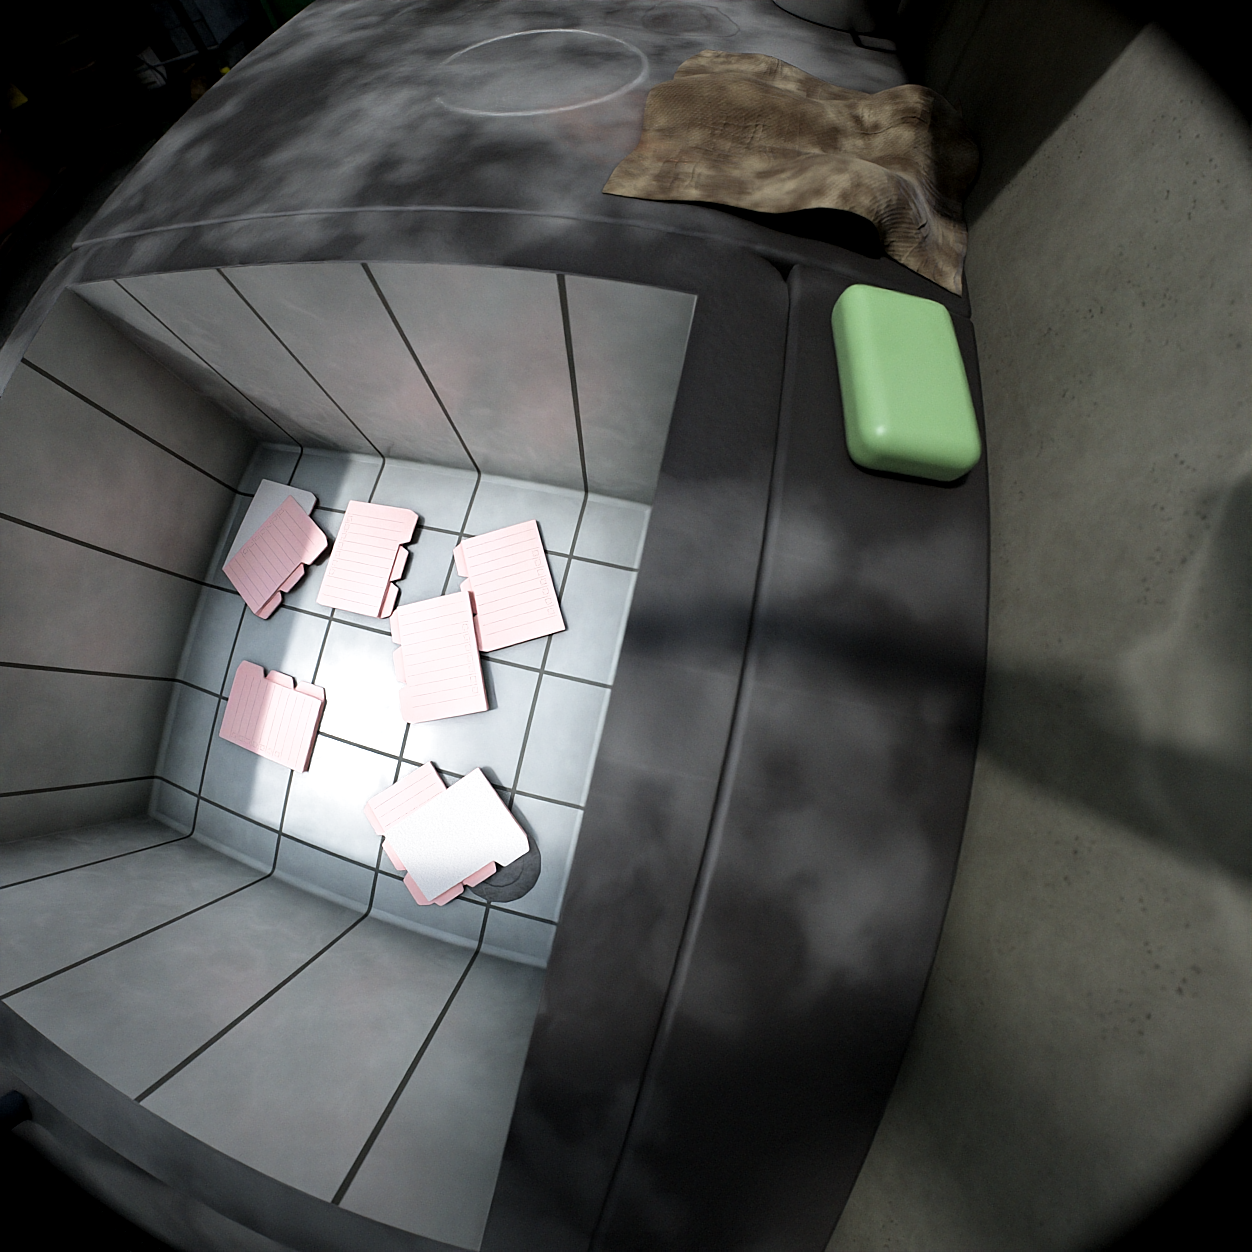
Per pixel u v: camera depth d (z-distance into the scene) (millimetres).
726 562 153
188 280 194
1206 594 75
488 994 278
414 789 353
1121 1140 53
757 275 177
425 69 220
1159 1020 59
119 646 304
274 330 237
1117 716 95
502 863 337
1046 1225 55
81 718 274
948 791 138
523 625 376
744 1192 112
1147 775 82
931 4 205
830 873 134
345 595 380
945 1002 121
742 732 143
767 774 140
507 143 197
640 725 143
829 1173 112
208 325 234
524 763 362
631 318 196
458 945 330
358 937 299
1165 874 70
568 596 386
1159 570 89
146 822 331
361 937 300
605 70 214
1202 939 57
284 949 254
